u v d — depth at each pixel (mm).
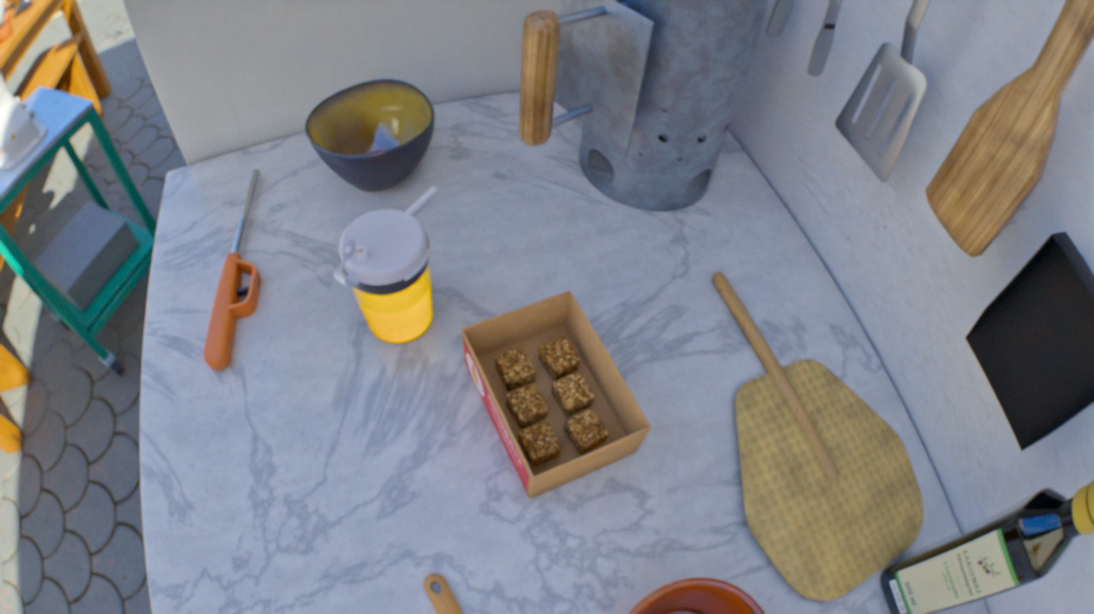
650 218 632
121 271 1364
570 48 510
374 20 601
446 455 483
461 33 653
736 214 643
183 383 504
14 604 1020
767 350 531
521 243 605
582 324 505
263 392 505
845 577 417
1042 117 243
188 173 660
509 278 581
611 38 458
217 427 483
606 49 471
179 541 424
